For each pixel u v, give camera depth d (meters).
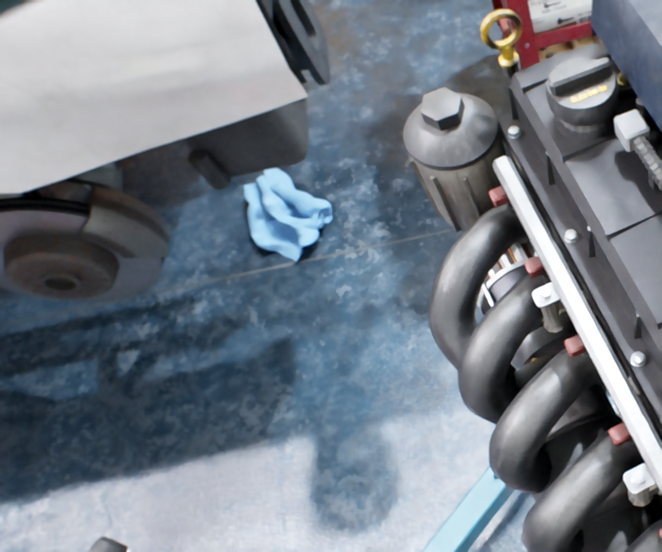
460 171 0.670
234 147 1.119
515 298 0.638
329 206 2.007
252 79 0.901
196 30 0.836
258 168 1.173
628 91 0.619
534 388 0.595
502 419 0.599
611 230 0.562
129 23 0.803
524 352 0.781
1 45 0.771
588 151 0.601
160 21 0.814
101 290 1.384
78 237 1.297
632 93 0.631
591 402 0.685
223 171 1.149
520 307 0.634
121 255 1.359
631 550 0.547
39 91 0.813
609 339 0.639
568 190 0.599
